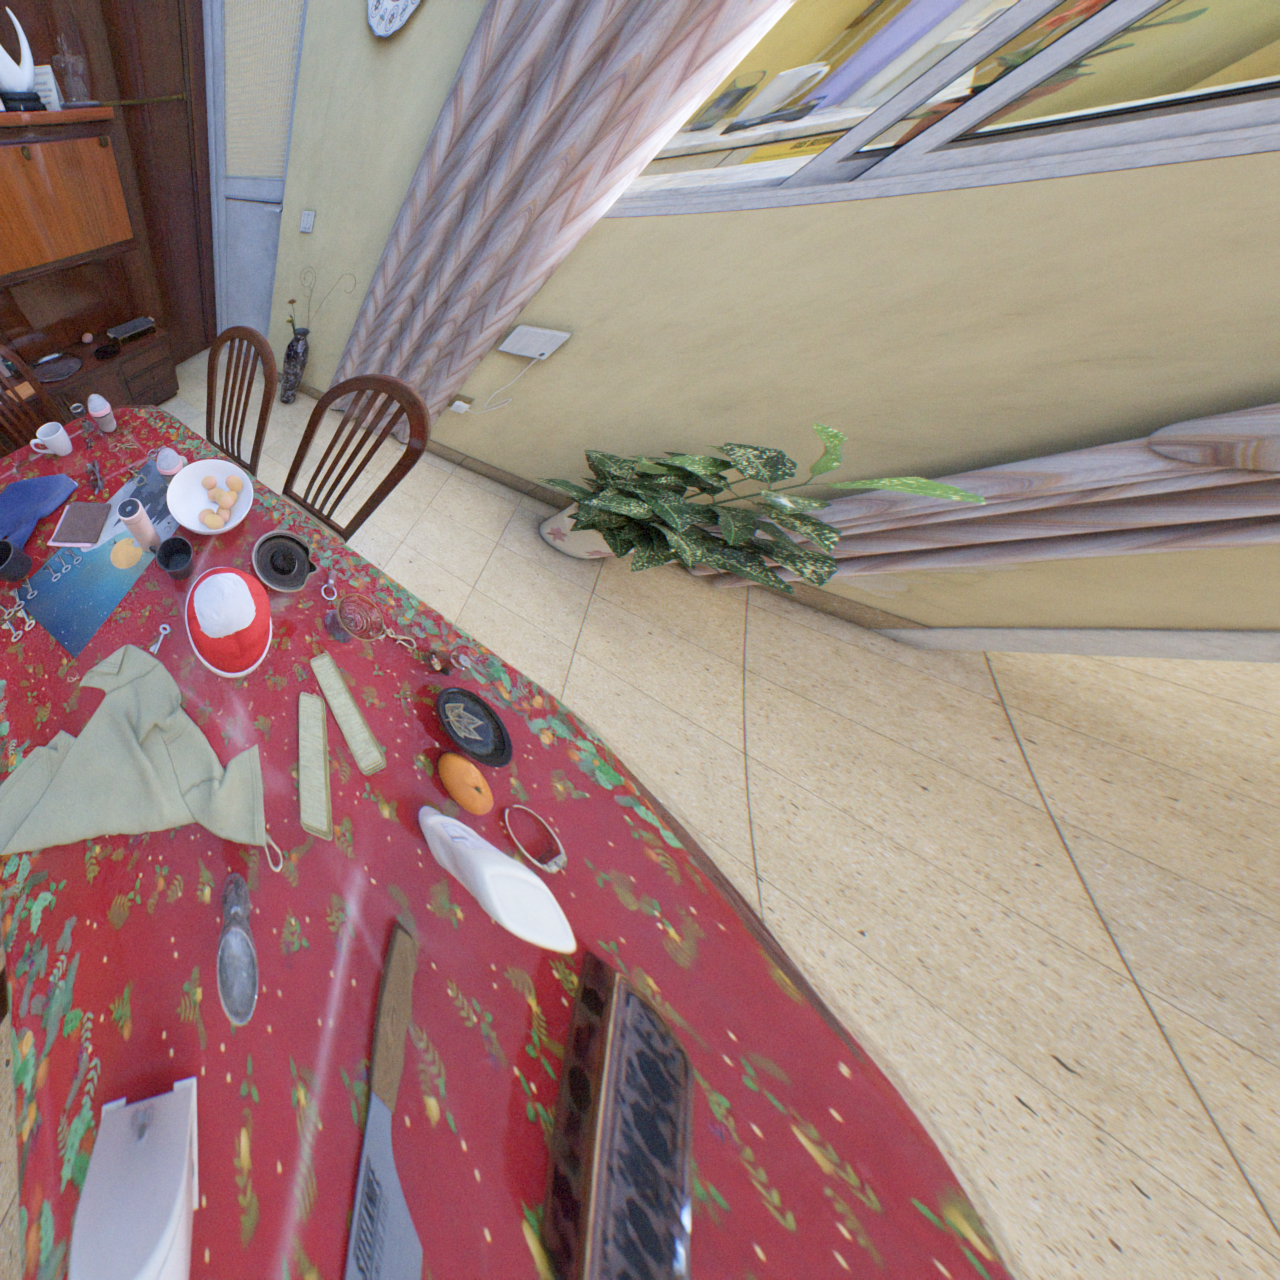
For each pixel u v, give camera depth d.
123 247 1.552
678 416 1.146
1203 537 0.853
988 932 0.892
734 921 0.412
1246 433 0.785
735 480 1.164
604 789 0.460
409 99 1.144
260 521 0.766
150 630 0.620
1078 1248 0.743
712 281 0.973
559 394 1.296
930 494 0.839
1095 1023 0.848
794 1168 0.353
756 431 1.080
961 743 1.063
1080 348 0.839
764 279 0.935
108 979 0.395
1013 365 0.872
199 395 2.383
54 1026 0.385
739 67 1.476
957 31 1.178
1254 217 0.745
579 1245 0.319
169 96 1.612
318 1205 0.337
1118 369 0.839
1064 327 0.833
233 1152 0.347
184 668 0.574
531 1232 0.334
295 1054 0.366
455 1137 0.348
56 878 0.439
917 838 0.959
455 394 1.554
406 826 0.444
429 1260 0.328
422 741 0.494
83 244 1.430
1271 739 1.099
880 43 1.305
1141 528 0.898
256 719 0.520
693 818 0.952
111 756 0.496
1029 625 1.076
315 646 0.582
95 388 1.812
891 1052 0.806
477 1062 0.364
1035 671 1.164
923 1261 0.343
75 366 1.749
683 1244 0.319
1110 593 0.995
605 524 1.175
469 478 1.694
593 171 0.945
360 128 1.265
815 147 1.291
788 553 0.986
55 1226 0.343
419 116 1.146
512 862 0.344
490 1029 0.372
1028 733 1.082
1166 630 0.995
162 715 0.513
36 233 1.296
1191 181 0.744
